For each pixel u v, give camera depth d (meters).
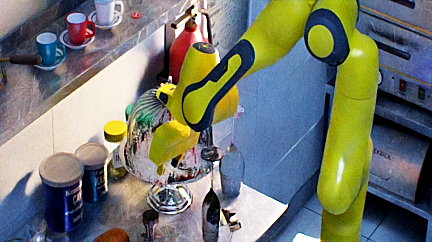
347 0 2.694
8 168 3.140
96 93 3.427
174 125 3.028
